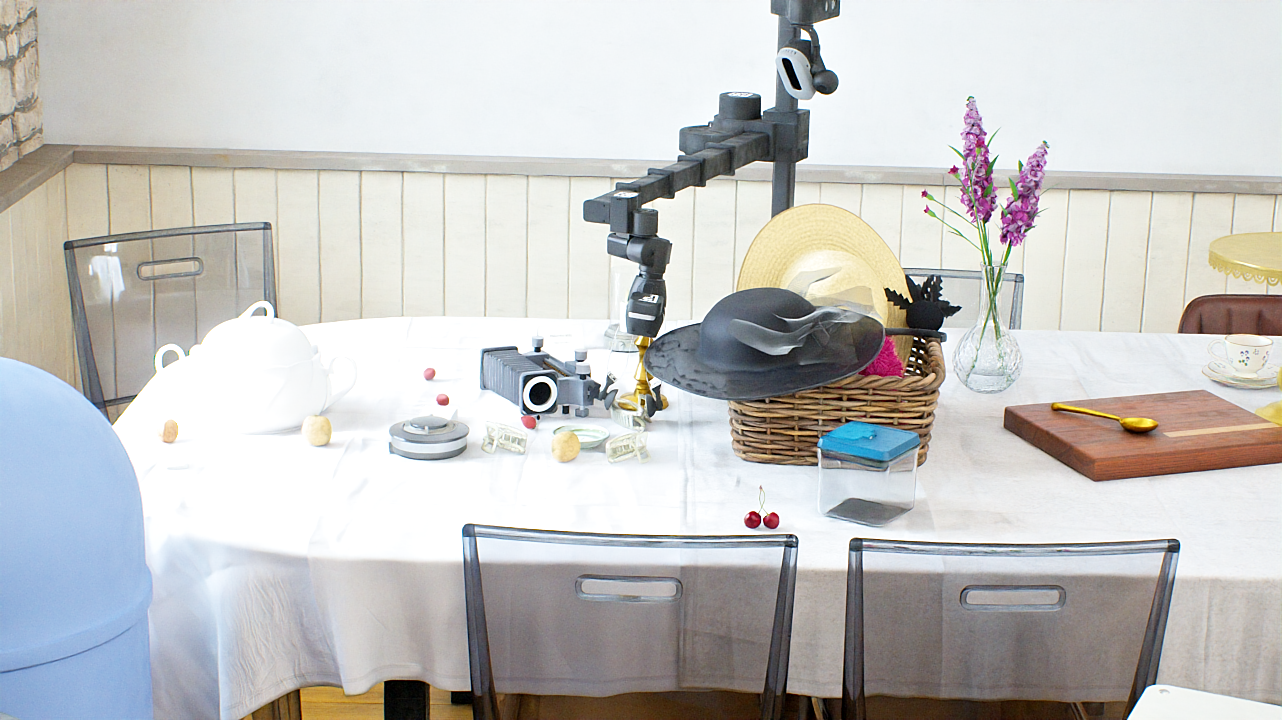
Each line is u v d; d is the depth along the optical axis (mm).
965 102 5024
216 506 3273
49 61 4955
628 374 4026
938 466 3562
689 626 3130
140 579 2927
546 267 5059
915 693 3172
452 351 4142
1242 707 2384
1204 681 3167
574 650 3134
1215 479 3541
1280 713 2372
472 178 5001
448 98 4997
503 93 4996
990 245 5068
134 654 2916
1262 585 3132
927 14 4969
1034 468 3567
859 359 3445
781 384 3400
